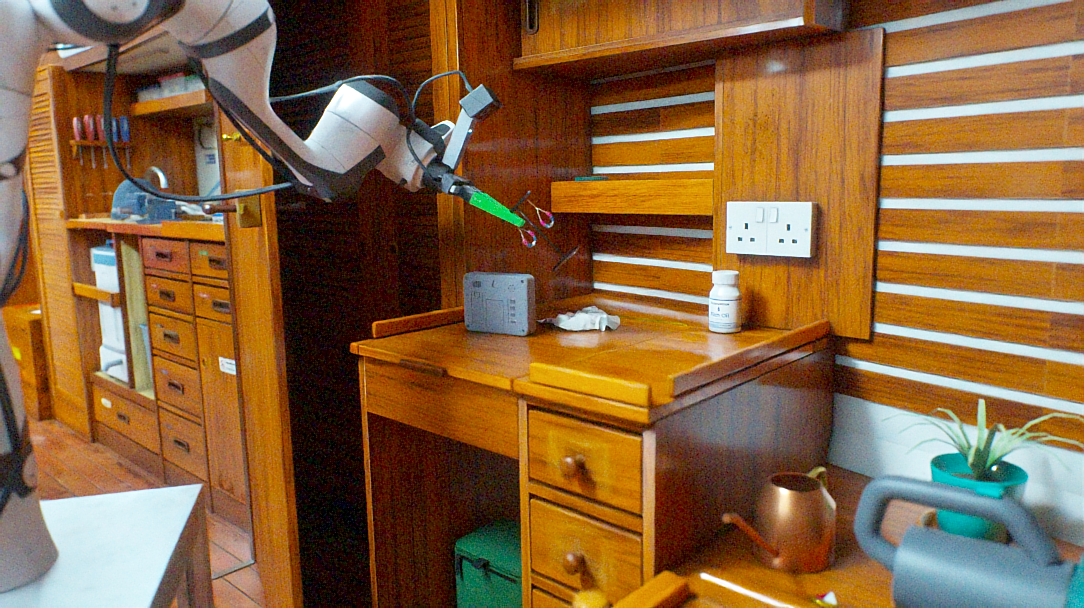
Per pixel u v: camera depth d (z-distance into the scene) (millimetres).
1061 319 972
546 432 976
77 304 2994
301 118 1755
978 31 1017
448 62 1399
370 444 1262
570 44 1402
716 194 1330
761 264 1288
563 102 1597
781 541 901
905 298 1138
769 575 896
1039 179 976
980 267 1046
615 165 1636
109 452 2965
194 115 3125
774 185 1255
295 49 1743
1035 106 976
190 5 884
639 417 857
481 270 1464
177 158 3227
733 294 1242
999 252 1030
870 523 796
